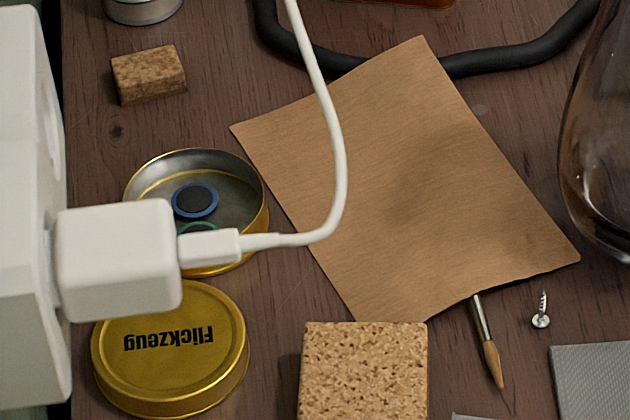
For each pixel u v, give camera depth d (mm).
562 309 867
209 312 858
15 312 544
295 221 918
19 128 587
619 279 879
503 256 884
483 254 884
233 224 919
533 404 826
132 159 960
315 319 871
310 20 1035
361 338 824
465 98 980
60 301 574
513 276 875
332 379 808
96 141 972
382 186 929
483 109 972
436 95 969
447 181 923
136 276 566
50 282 571
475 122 958
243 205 928
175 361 838
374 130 960
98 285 566
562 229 905
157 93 991
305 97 983
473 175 928
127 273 565
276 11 1029
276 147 958
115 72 989
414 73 977
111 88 1003
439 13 1033
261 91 993
